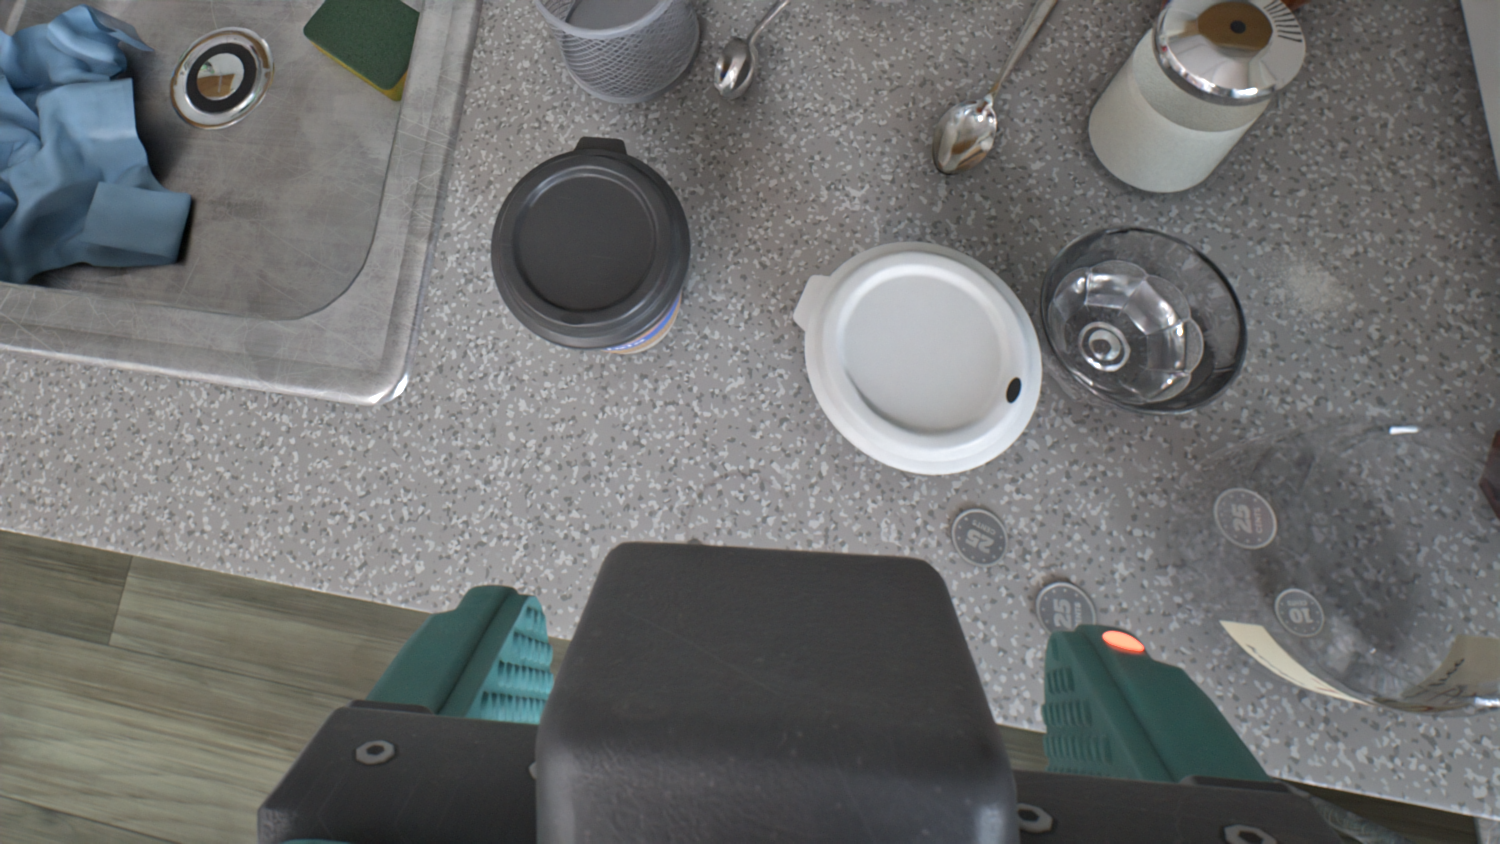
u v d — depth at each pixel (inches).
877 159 23.62
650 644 3.43
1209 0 18.36
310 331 24.54
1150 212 22.00
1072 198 22.43
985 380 17.07
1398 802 43.88
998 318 17.28
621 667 3.29
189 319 25.28
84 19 36.67
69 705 56.09
